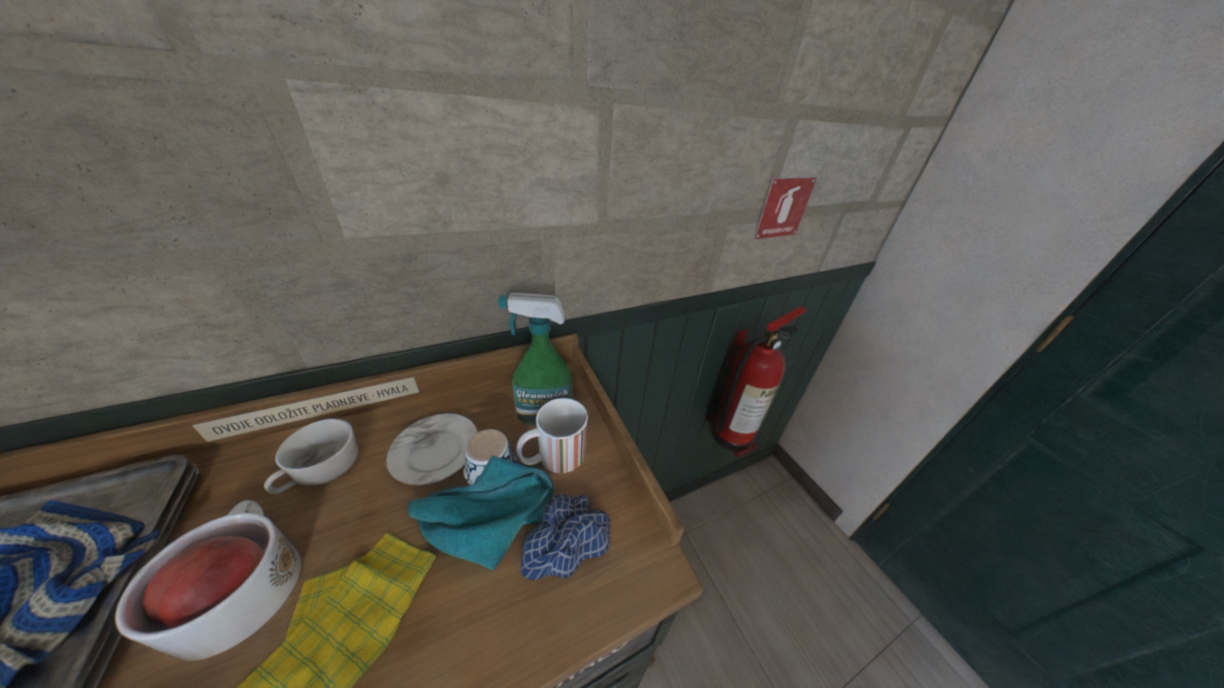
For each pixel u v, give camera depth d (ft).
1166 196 2.355
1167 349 2.469
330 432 1.892
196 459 1.834
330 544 1.573
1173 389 2.473
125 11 1.125
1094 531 2.929
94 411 1.631
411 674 1.264
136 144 1.283
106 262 1.413
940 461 3.835
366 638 1.300
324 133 1.483
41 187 1.243
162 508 1.510
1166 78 2.279
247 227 1.538
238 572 1.277
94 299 1.451
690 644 3.924
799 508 5.331
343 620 1.355
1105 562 2.907
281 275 1.685
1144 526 2.700
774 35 2.100
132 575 1.350
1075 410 2.895
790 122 2.498
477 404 2.289
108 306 1.481
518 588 1.500
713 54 2.005
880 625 4.222
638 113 1.996
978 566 3.707
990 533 3.563
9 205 1.234
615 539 1.692
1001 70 2.910
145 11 1.141
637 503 1.845
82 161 1.251
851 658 3.948
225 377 1.816
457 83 1.586
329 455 1.891
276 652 1.272
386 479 1.834
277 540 1.375
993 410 3.358
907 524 4.274
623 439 1.994
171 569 1.227
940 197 3.416
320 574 1.480
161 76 1.228
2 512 1.483
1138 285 2.517
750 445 3.929
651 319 2.919
